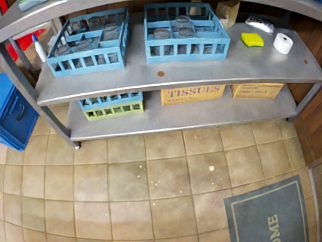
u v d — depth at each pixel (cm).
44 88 61.9
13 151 97.5
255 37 69.9
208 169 93.7
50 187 88.1
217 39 57.4
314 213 75.6
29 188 86.7
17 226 73.7
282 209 79.8
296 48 72.8
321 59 69.6
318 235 67.4
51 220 79.0
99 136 87.8
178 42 57.9
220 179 90.9
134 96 82.0
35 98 58.0
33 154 97.2
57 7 30.9
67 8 31.9
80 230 78.0
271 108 93.7
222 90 90.6
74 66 60.5
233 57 67.0
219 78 61.8
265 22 73.7
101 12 68.7
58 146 100.0
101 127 89.8
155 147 99.8
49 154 97.5
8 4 145.5
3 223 72.4
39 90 61.6
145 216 83.0
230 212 82.1
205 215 82.7
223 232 77.8
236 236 75.7
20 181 88.2
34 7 31.1
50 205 83.2
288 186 85.6
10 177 88.7
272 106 94.3
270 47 71.3
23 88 50.8
